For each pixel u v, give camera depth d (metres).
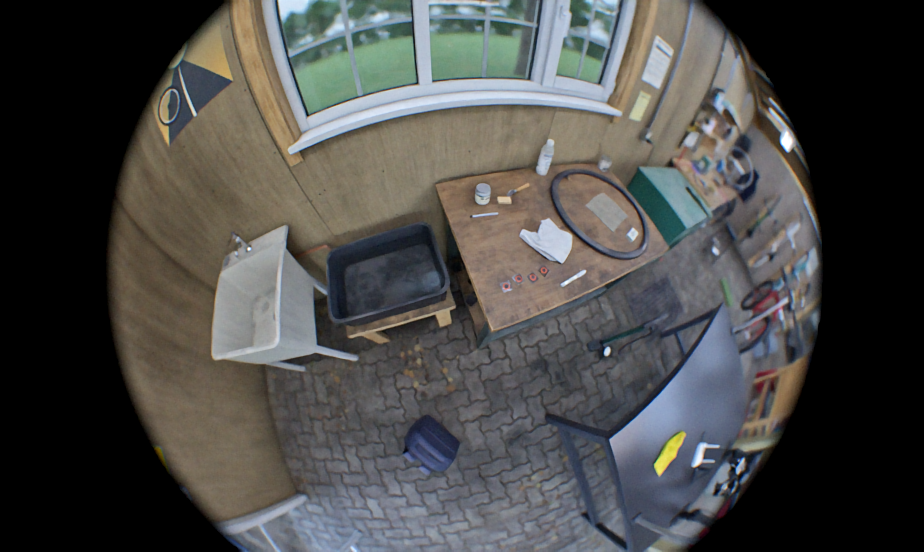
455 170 1.006
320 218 0.937
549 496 0.898
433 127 0.766
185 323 0.526
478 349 1.443
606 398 1.238
